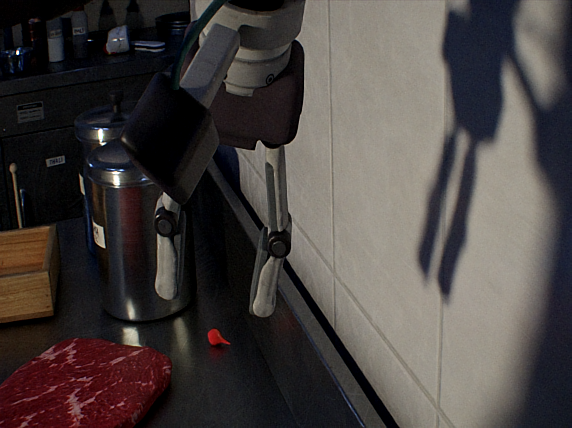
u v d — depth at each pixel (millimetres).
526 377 391
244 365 857
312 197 719
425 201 488
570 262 344
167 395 812
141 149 243
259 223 936
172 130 243
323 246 702
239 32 297
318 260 721
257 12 295
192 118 244
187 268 968
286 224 372
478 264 430
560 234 350
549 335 366
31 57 2568
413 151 497
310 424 706
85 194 1103
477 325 438
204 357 875
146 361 831
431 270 490
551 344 365
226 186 1021
